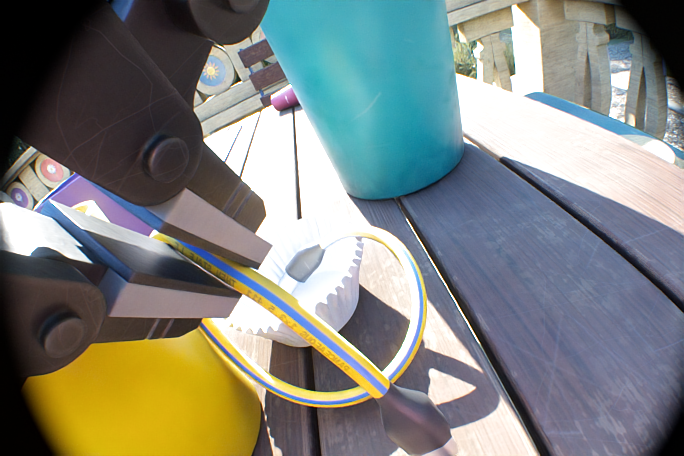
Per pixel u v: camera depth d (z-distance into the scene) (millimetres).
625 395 88
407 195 214
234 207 58
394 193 210
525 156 198
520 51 1256
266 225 255
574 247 135
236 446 110
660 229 123
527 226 155
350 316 151
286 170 330
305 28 147
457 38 3656
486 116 259
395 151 189
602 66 971
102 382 69
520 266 139
